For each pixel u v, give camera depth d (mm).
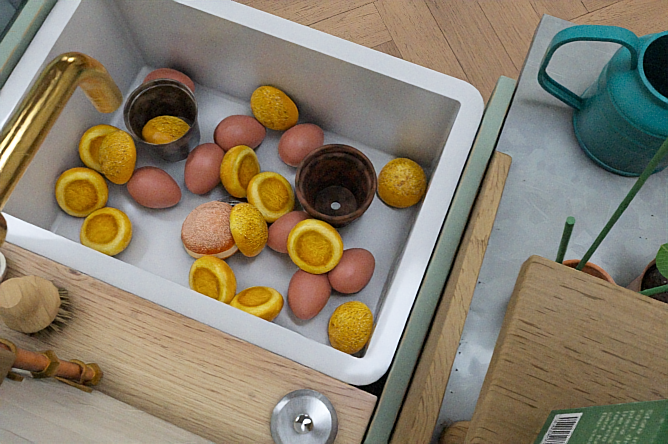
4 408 332
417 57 1805
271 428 635
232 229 851
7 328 672
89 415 443
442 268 685
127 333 670
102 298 682
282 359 661
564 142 735
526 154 730
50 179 890
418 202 945
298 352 672
